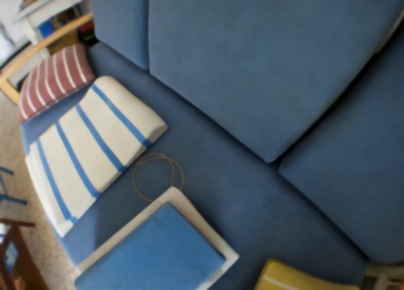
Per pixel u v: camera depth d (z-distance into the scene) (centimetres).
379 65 15.5
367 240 29.6
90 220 36.4
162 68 49.6
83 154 42.8
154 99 56.1
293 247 38.0
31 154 40.0
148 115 46.6
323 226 40.6
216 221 40.1
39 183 36.2
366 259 34.8
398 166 18.0
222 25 27.9
